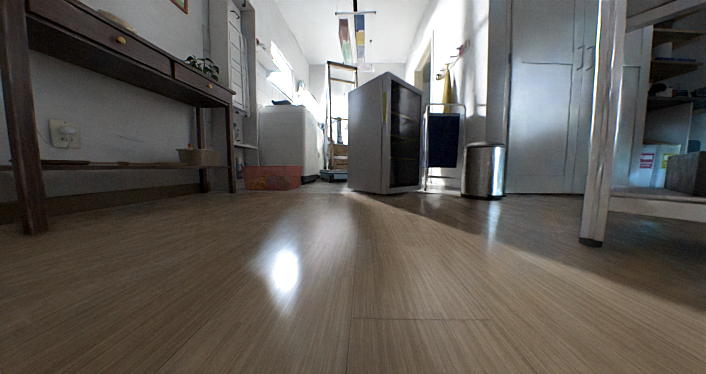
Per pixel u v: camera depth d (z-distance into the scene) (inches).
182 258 14.38
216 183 58.16
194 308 9.20
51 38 20.85
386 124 45.22
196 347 7.12
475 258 14.80
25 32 17.30
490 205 36.16
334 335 7.91
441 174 81.36
